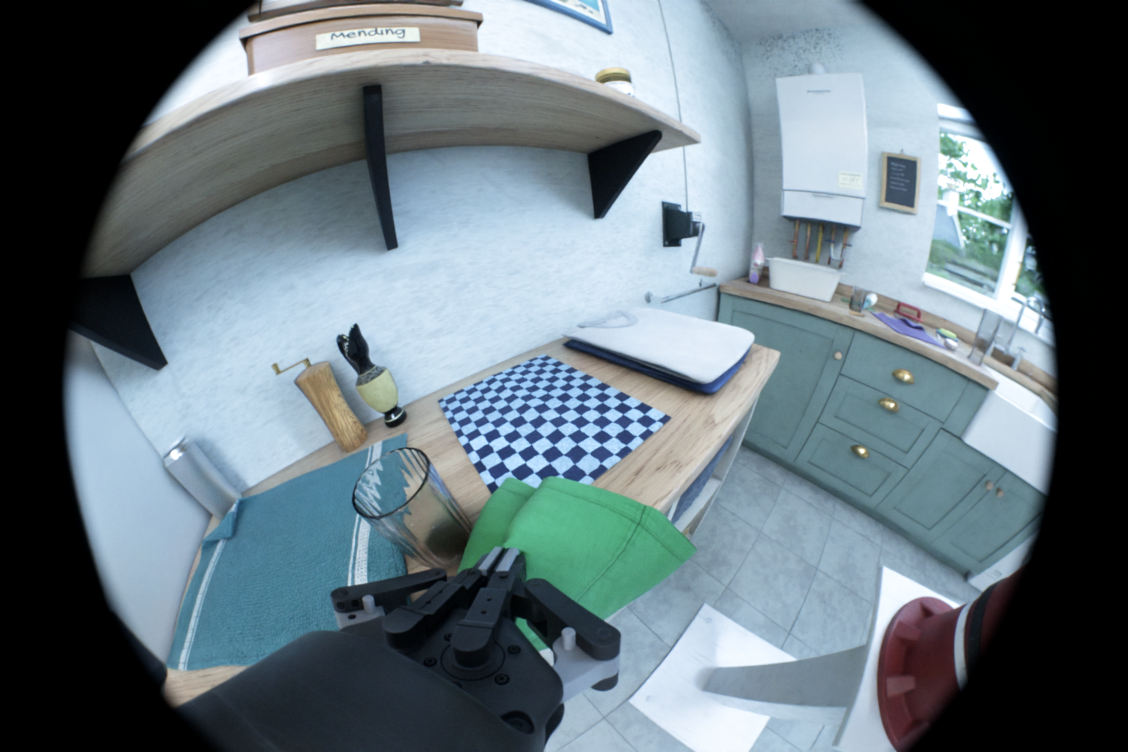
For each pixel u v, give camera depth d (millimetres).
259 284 209
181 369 147
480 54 115
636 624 700
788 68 382
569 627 72
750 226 1087
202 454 179
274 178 147
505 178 372
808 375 826
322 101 87
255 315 220
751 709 256
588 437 303
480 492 256
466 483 268
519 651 59
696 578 795
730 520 964
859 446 679
